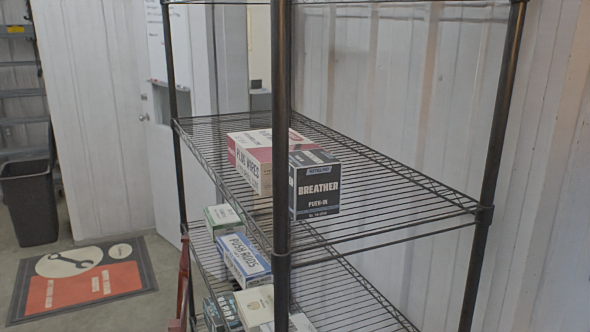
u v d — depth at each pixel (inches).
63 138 123.30
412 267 45.42
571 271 34.29
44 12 112.85
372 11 44.89
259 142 38.46
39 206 130.60
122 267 123.13
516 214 31.63
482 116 34.42
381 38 45.13
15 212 128.45
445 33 36.86
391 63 44.16
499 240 33.41
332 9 52.57
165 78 113.57
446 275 40.78
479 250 33.44
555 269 32.38
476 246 33.47
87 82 122.00
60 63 117.87
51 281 116.55
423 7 38.86
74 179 128.72
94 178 130.94
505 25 31.36
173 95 57.27
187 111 135.85
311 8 58.14
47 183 129.87
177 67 107.65
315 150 32.41
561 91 27.28
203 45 97.21
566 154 29.35
